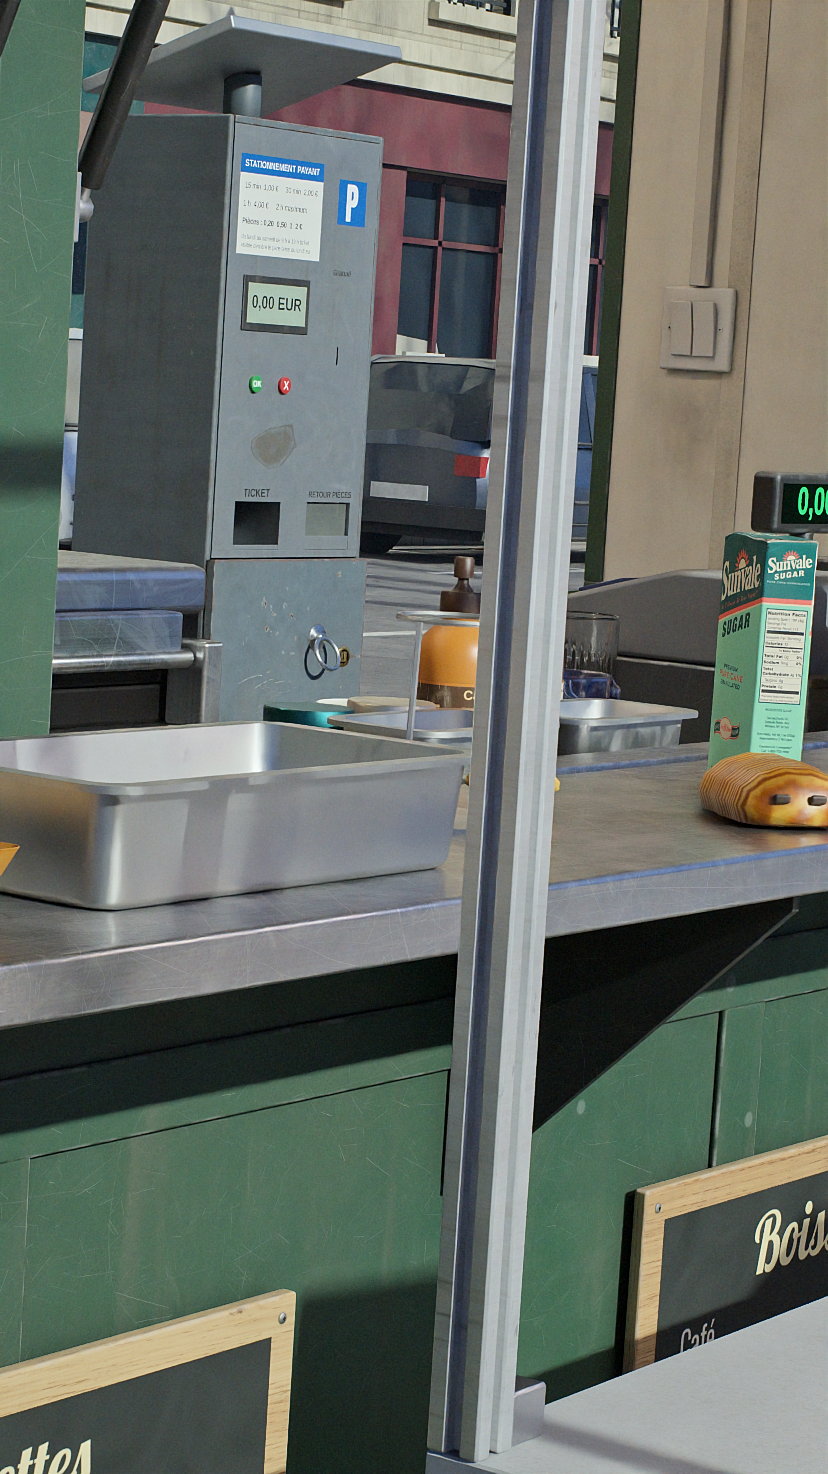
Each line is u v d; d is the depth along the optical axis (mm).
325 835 1772
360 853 1800
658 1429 1657
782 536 2313
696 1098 2566
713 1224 2567
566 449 1551
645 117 3539
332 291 5287
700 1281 2561
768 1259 2641
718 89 3470
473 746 1566
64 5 1885
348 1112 2215
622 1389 1720
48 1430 1980
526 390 1547
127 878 1651
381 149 5345
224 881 1712
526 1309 2411
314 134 5208
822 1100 2724
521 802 1554
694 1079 2560
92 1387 2009
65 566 2266
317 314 5264
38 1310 1992
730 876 1986
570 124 1524
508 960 1561
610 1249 2492
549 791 1572
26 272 1885
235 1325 2112
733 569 2342
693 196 3508
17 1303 1968
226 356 5102
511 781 1555
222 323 5086
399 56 5337
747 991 2595
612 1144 2478
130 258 5180
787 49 3432
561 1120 2420
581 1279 2465
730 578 2347
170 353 5141
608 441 3582
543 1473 1579
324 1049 2175
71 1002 1534
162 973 1583
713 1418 1680
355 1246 2238
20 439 1897
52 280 1903
